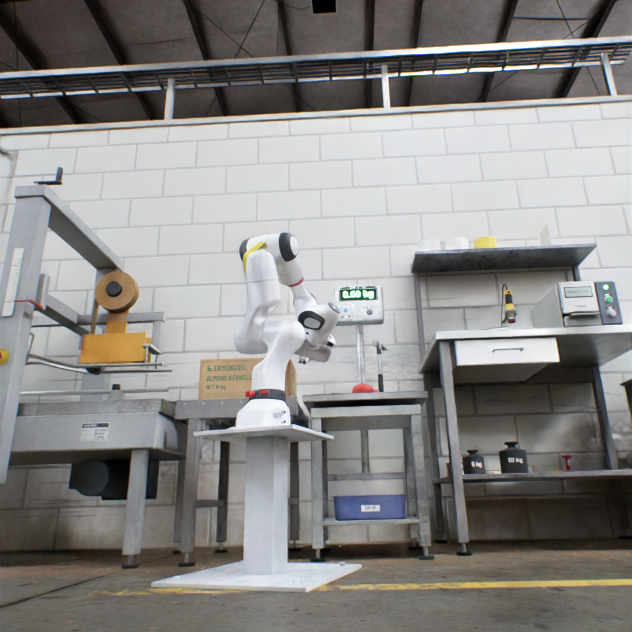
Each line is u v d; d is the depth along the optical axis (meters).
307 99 10.994
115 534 2.677
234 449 2.782
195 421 2.014
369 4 9.061
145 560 2.087
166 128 3.464
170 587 1.397
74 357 2.991
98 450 1.973
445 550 2.169
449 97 10.986
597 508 2.607
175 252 3.170
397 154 3.315
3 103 10.361
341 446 2.761
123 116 10.958
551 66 3.717
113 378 2.939
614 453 2.607
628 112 3.331
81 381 2.942
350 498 1.969
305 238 3.158
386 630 0.886
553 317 2.491
